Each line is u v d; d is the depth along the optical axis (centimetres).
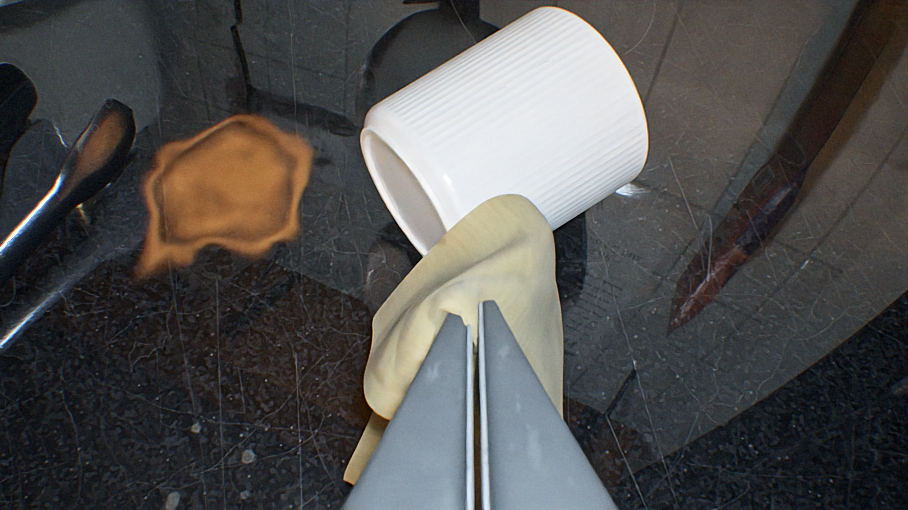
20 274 30.7
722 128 35.5
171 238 31.7
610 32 37.8
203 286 30.8
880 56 37.9
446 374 16.3
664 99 36.1
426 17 37.7
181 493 27.2
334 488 27.5
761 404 29.6
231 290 30.8
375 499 12.8
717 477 28.3
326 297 30.8
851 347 30.9
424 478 13.3
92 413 28.3
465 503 13.2
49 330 29.7
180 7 37.3
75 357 29.2
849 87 36.9
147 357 29.4
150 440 28.0
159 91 35.0
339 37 36.9
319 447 28.2
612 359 30.2
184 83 35.3
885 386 30.2
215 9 37.3
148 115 34.4
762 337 30.9
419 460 13.7
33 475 27.2
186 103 34.8
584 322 30.8
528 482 13.1
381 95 35.4
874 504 28.1
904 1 39.7
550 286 24.0
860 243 33.1
